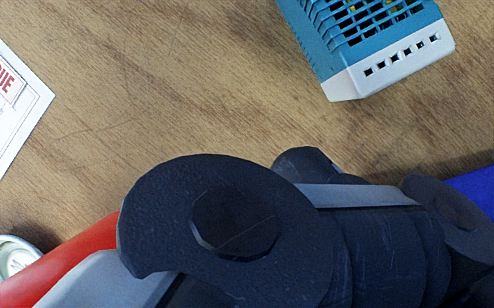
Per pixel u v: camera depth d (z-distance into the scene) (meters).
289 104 0.223
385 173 0.225
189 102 0.229
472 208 0.051
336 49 0.133
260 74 0.221
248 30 0.216
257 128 0.228
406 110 0.216
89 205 0.253
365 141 0.223
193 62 0.224
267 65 0.219
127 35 0.224
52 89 0.238
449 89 0.210
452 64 0.207
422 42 0.128
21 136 0.247
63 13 0.226
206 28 0.218
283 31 0.214
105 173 0.246
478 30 0.201
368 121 0.220
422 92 0.212
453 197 0.052
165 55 0.225
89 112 0.238
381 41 0.126
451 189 0.054
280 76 0.220
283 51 0.217
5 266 0.264
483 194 0.198
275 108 0.224
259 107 0.225
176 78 0.227
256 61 0.220
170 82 0.228
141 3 0.219
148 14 0.220
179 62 0.225
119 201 0.249
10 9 0.229
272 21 0.214
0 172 0.256
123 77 0.231
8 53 0.235
